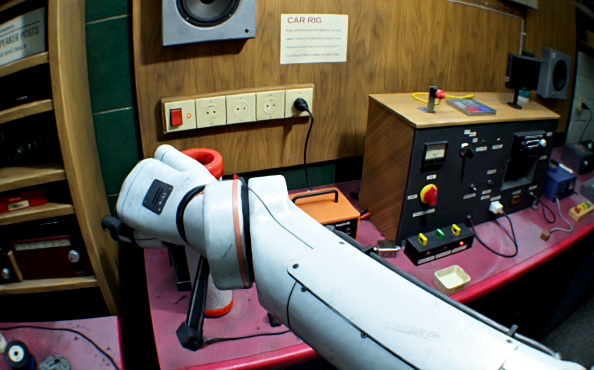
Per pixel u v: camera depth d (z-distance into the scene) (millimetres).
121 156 1120
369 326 191
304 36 1121
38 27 594
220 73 1093
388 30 1197
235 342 811
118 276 1091
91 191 893
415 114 984
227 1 940
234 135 1198
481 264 1035
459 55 1333
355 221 1035
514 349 154
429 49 1279
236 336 818
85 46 906
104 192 1108
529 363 142
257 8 1035
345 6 1113
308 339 223
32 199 747
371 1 1129
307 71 1178
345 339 196
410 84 1322
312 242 259
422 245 1039
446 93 1192
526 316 1722
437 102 1094
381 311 197
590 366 1363
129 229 479
